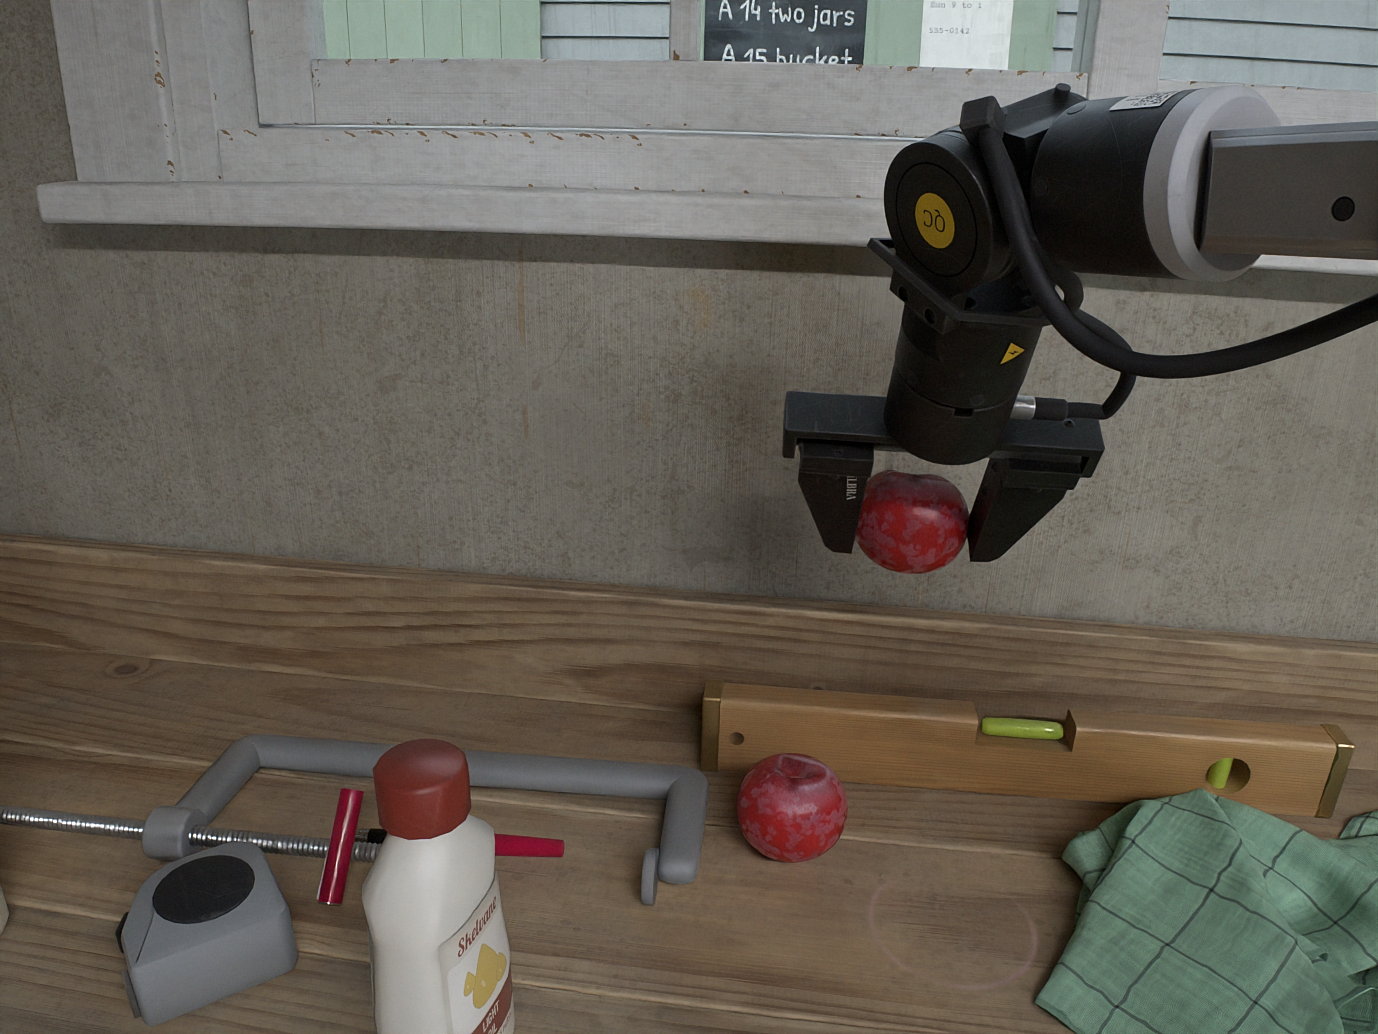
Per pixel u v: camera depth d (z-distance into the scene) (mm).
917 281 382
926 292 380
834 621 677
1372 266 540
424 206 600
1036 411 464
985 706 685
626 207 584
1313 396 603
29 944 500
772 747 644
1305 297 583
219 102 635
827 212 570
